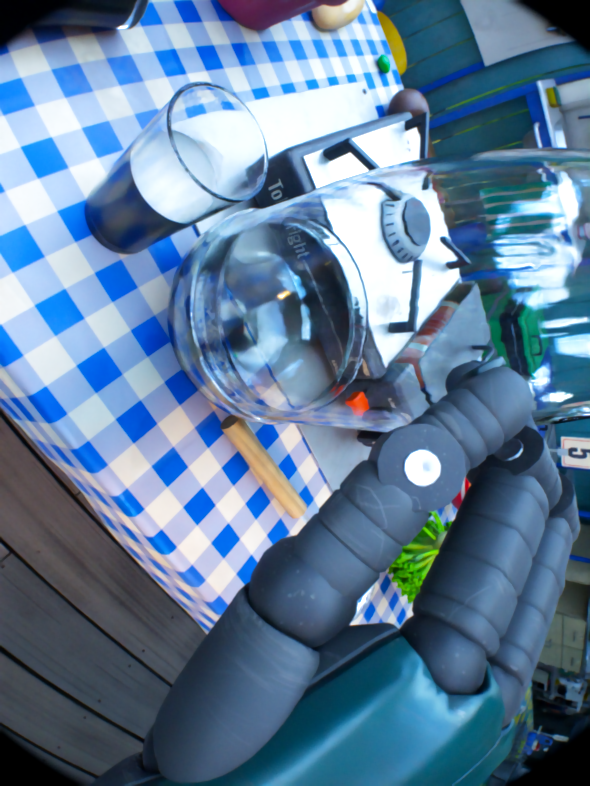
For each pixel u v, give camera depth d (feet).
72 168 0.870
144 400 1.024
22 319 0.814
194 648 3.908
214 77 1.141
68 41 0.821
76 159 0.874
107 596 3.274
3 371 0.846
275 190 1.131
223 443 1.208
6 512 2.726
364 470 0.247
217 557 1.200
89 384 0.924
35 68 0.778
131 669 3.414
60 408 0.878
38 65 0.781
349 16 1.473
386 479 0.239
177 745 0.206
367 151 1.268
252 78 1.248
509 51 4.633
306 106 1.421
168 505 1.080
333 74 1.555
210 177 0.814
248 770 0.189
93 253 0.919
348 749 0.181
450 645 0.202
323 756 0.182
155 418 1.048
